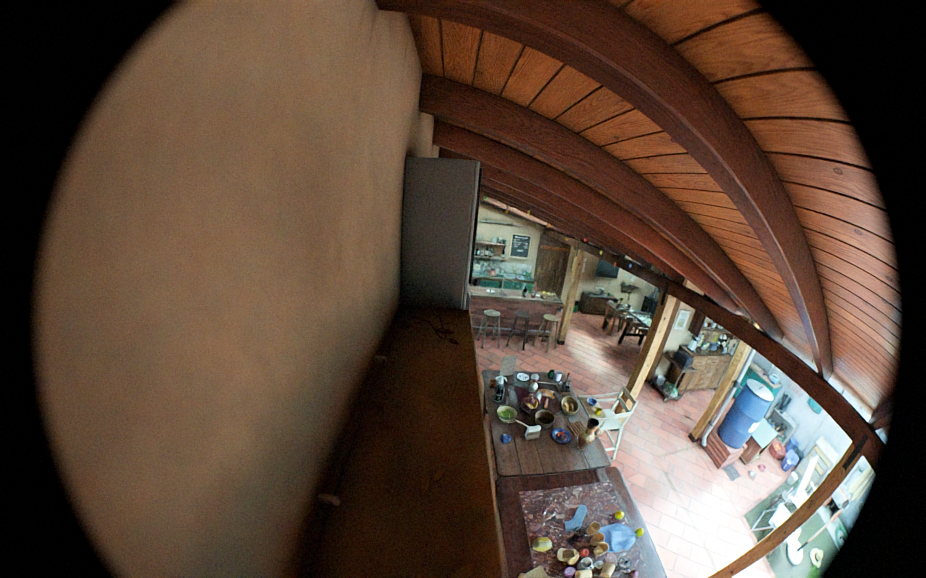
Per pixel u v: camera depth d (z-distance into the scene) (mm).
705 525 1775
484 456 390
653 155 645
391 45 336
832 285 310
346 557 218
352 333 437
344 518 265
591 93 495
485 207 6630
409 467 358
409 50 460
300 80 154
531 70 500
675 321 3972
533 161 1394
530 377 3245
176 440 88
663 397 4137
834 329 434
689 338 4153
